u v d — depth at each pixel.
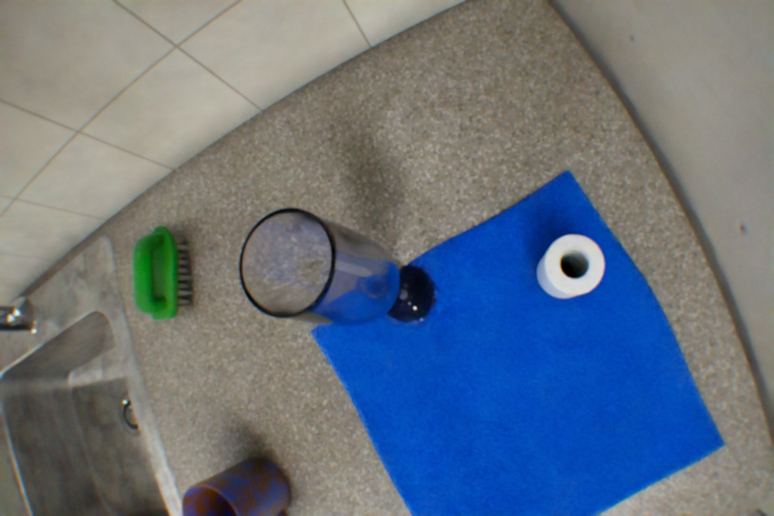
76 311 0.535
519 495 0.328
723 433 0.280
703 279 0.305
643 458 0.299
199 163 0.488
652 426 0.302
